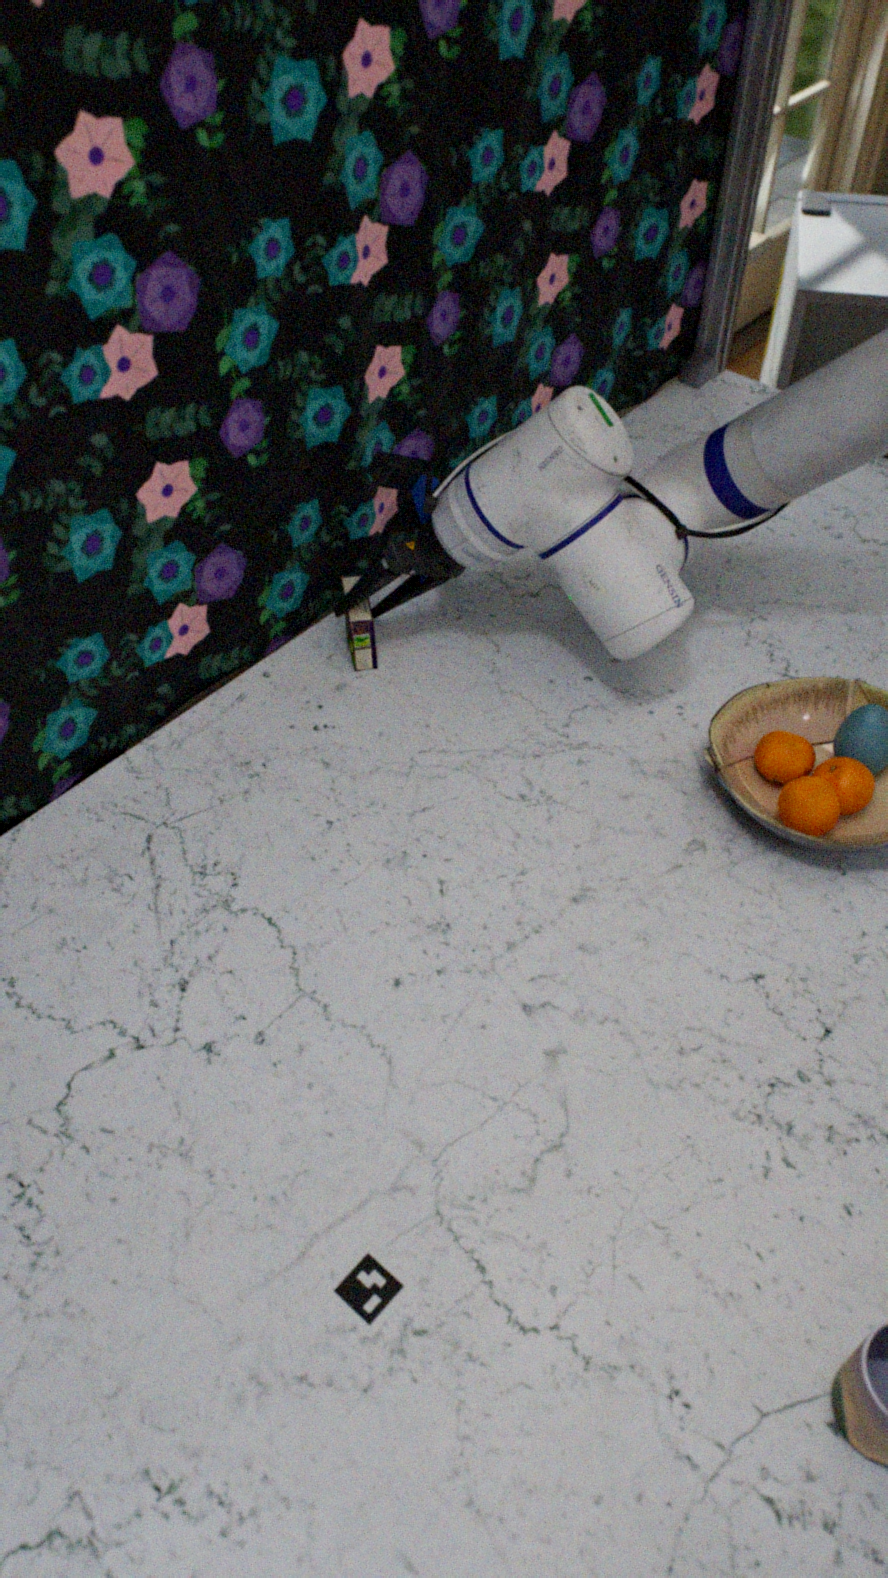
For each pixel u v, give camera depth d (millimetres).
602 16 1244
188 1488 779
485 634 1366
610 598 1133
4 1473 787
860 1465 782
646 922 1085
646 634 1140
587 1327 844
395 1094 971
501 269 1321
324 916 1095
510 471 1112
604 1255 879
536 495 1109
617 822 1168
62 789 1205
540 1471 783
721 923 1083
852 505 1531
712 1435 796
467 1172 924
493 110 1186
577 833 1159
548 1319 848
